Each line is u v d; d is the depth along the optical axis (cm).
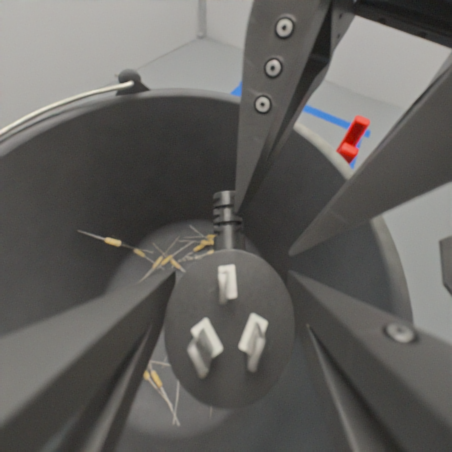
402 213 48.6
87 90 63.1
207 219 41.1
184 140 28.5
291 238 29.1
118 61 67.5
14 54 46.7
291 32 6.5
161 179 32.2
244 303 7.3
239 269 7.7
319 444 12.8
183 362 6.7
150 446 22.5
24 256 20.4
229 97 24.4
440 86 5.2
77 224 25.9
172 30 80.3
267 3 6.7
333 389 5.4
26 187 19.6
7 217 18.6
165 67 76.8
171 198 35.7
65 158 21.9
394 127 8.2
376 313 5.4
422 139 5.5
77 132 21.6
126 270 35.6
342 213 6.6
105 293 32.8
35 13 46.9
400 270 14.3
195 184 34.6
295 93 9.4
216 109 25.4
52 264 23.5
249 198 9.0
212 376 6.6
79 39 56.0
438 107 5.3
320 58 10.3
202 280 7.6
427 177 5.5
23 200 19.6
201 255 38.4
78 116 21.0
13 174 18.4
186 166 31.8
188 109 25.5
